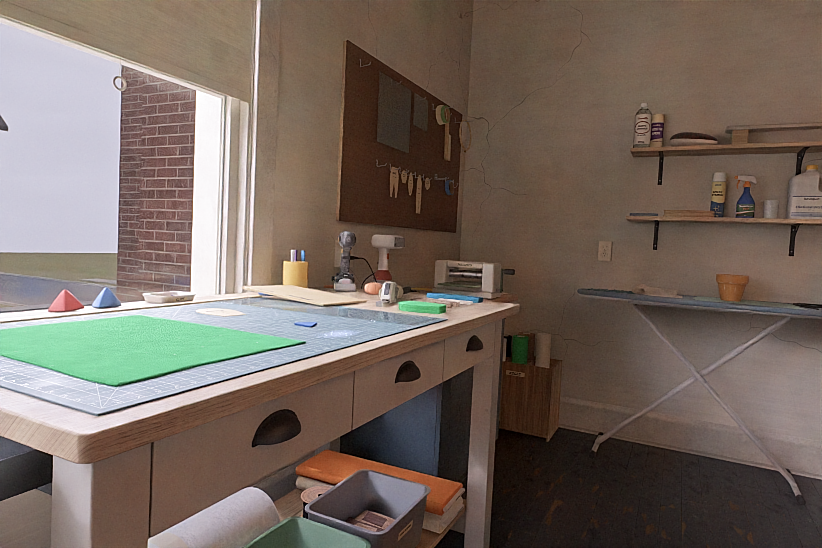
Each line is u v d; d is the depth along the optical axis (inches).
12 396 23.38
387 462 86.53
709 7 114.37
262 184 72.66
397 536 56.17
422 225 117.95
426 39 115.51
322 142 85.10
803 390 108.27
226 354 32.41
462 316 56.64
